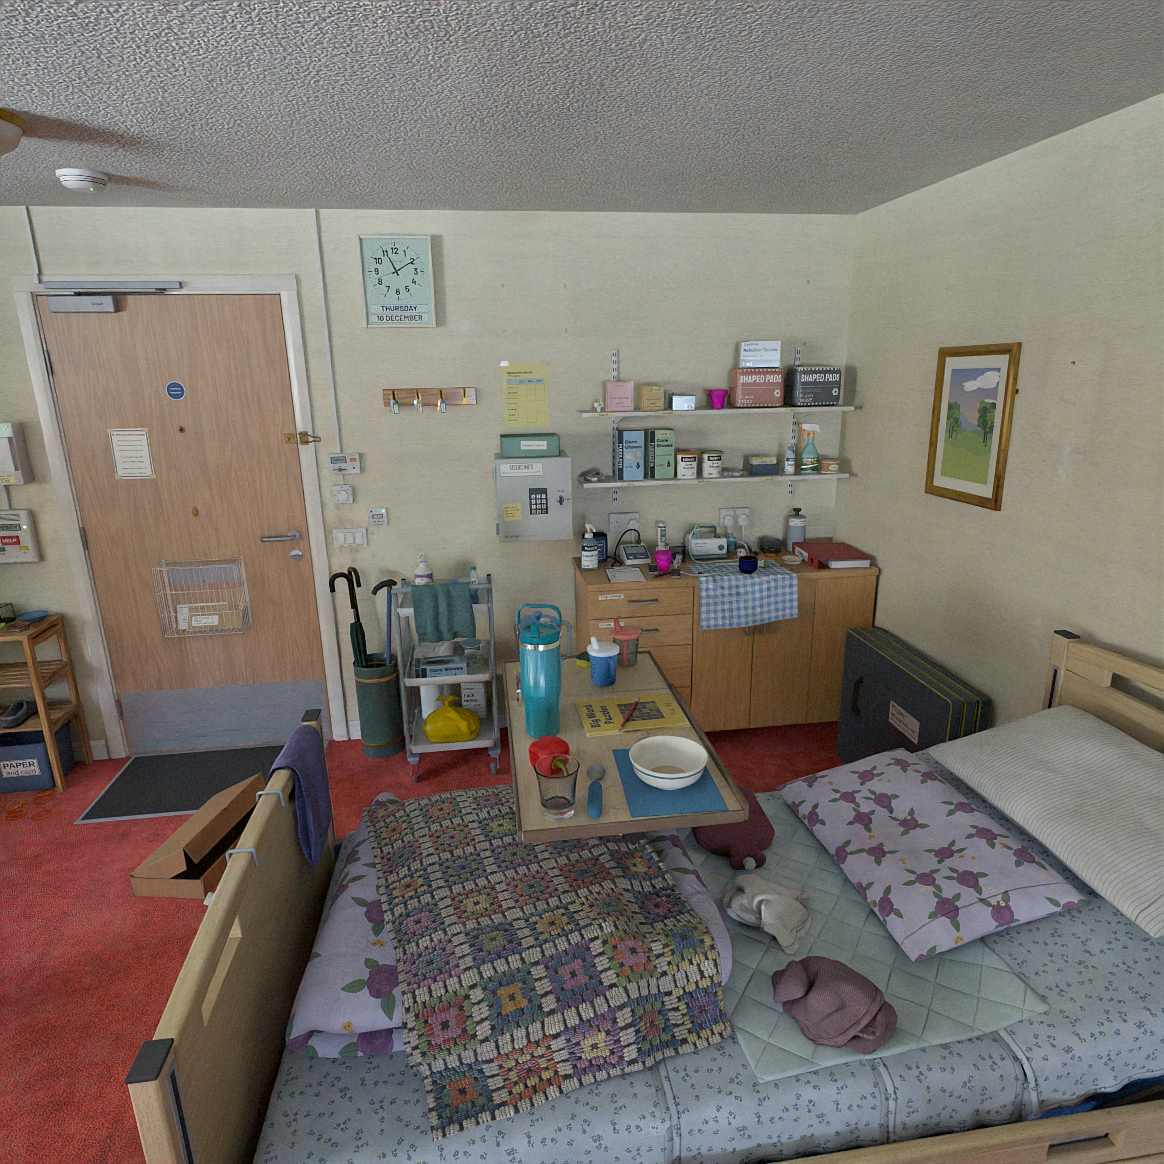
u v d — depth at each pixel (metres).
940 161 2.472
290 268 3.091
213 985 1.173
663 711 1.755
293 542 3.389
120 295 3.030
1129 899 1.399
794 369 3.345
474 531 3.492
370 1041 1.277
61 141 2.102
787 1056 1.265
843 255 3.391
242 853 1.321
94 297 2.979
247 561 3.383
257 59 1.570
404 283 3.138
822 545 3.521
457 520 3.467
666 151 2.302
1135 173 1.949
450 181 2.629
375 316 3.157
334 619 3.498
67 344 3.051
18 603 3.293
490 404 3.348
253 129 2.025
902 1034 1.303
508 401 3.354
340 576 3.285
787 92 1.814
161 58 1.556
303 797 1.650
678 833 1.872
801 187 2.810
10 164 2.324
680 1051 1.274
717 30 1.469
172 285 3.003
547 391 3.366
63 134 2.041
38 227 2.929
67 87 1.706
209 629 3.377
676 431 3.499
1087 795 1.645
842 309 3.456
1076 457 2.192
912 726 2.789
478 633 3.628
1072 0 1.370
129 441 3.179
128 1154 1.739
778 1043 1.290
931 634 2.959
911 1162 1.184
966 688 2.652
